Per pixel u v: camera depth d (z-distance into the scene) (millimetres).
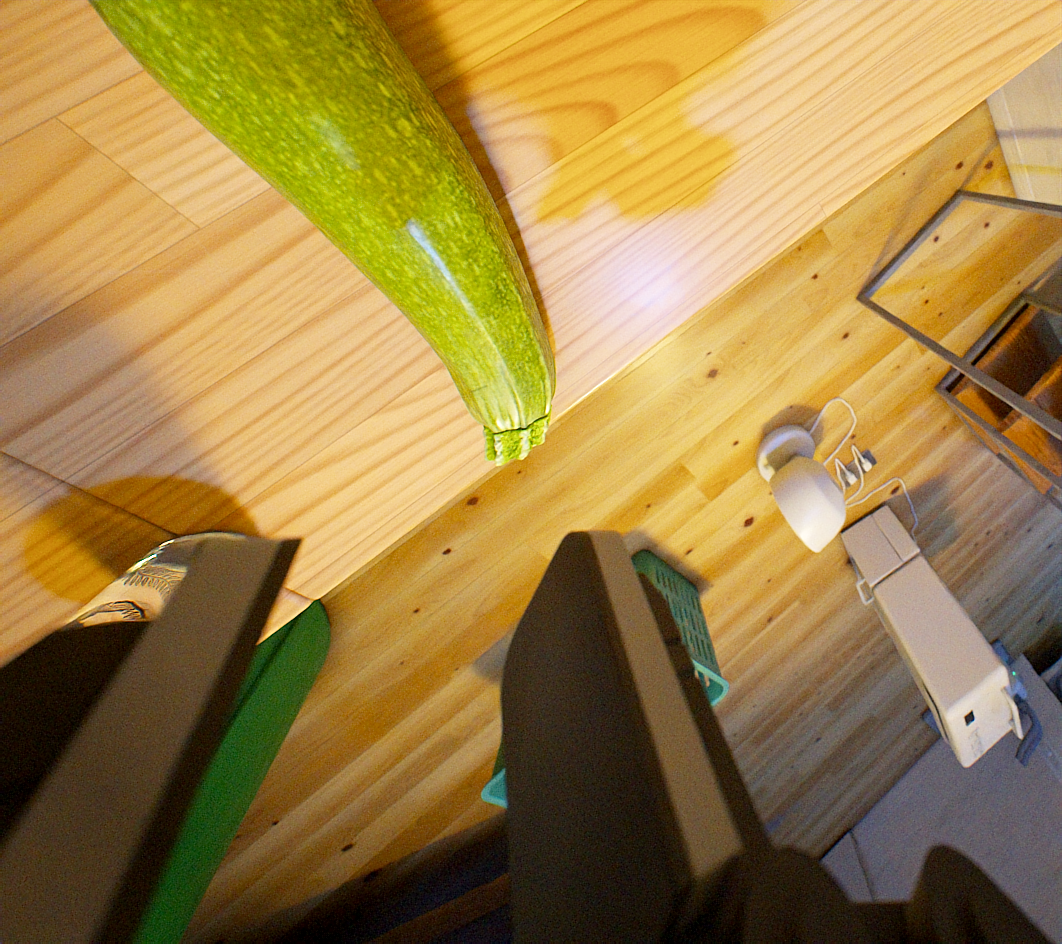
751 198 174
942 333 1433
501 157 140
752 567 1391
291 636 852
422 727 1118
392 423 148
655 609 55
